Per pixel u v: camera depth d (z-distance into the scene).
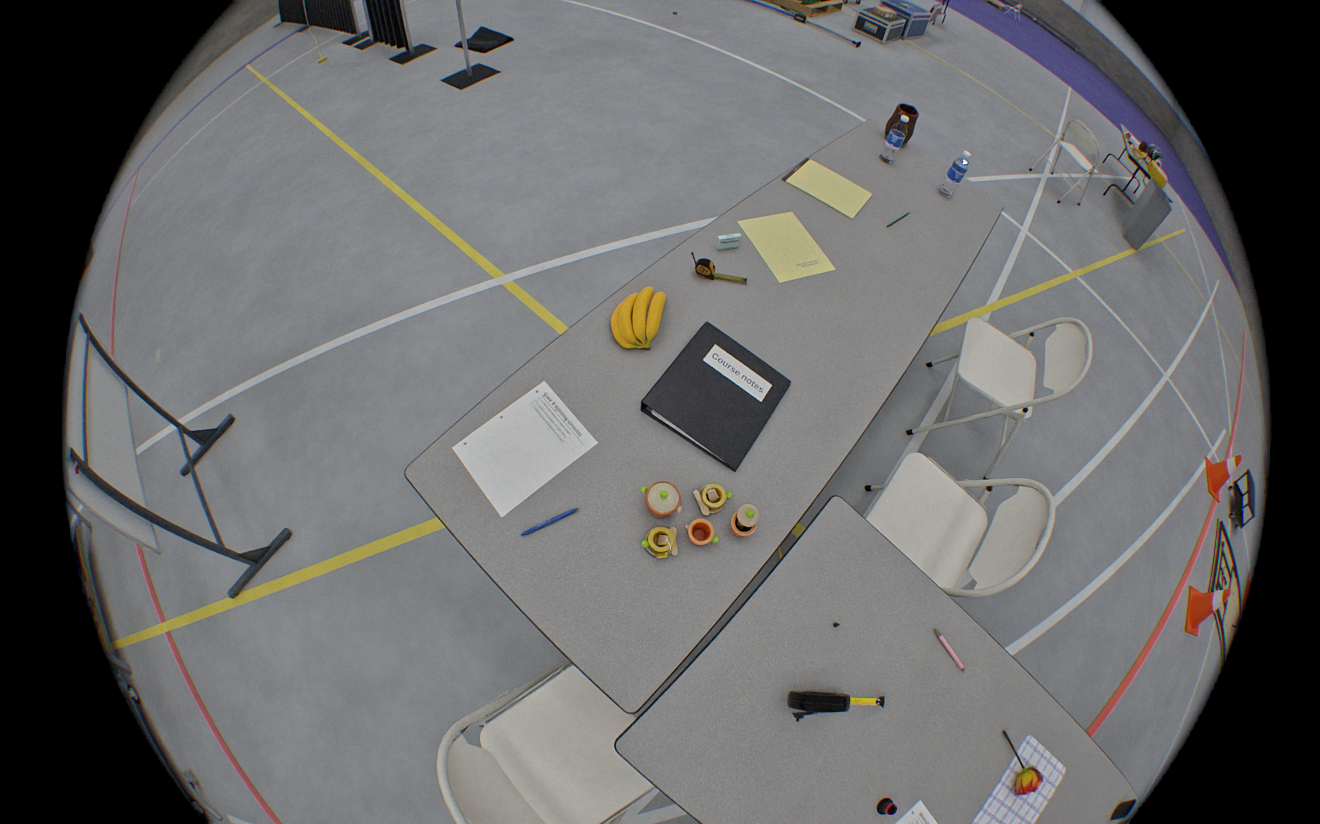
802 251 1.459
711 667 0.937
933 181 1.757
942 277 1.488
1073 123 2.765
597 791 1.038
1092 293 2.743
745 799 0.818
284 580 1.553
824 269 1.434
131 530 0.806
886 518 1.417
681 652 0.946
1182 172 7.301
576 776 1.052
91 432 0.716
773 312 1.339
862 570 1.046
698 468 1.123
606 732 1.109
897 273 1.466
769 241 1.464
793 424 1.192
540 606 0.962
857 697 0.921
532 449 1.109
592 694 1.149
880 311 1.383
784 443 1.167
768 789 0.829
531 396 1.167
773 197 1.568
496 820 0.800
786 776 0.843
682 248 1.418
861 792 0.827
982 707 0.910
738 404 1.173
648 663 0.931
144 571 1.403
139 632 1.248
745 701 0.910
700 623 0.975
